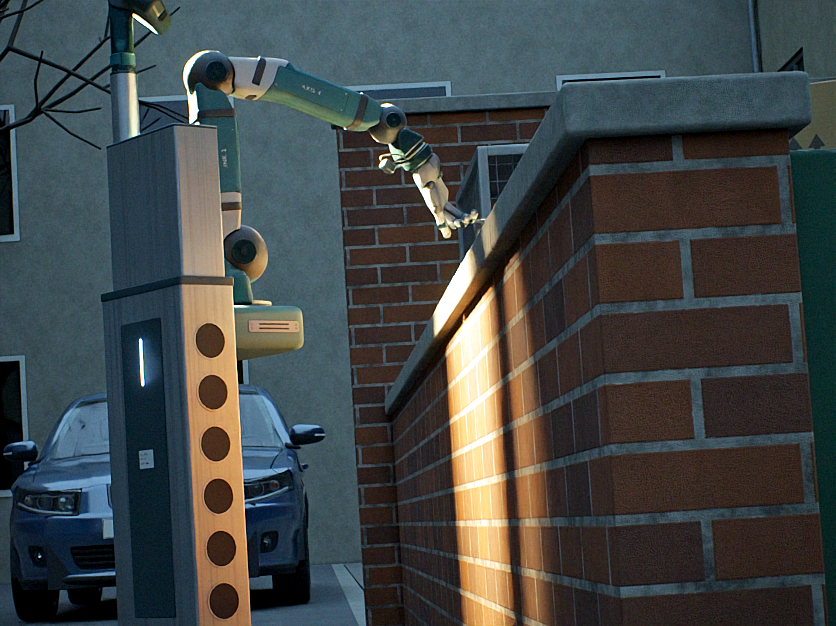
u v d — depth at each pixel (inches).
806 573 87.00
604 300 87.81
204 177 147.09
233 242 151.66
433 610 227.85
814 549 87.12
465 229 274.67
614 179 88.38
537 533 117.13
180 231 145.34
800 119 88.37
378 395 309.69
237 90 154.36
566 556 104.19
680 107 88.15
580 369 94.83
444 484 196.56
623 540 86.80
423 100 313.86
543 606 116.17
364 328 310.63
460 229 279.61
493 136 314.58
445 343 183.92
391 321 310.93
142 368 147.39
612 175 88.39
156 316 146.25
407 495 274.11
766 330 88.00
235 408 145.73
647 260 88.08
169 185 146.36
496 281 132.88
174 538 144.02
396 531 307.71
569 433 100.17
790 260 88.36
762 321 88.03
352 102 156.83
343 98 156.59
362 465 308.50
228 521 144.25
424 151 158.24
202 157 147.18
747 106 88.29
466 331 159.57
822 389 93.82
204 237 146.48
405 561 291.90
